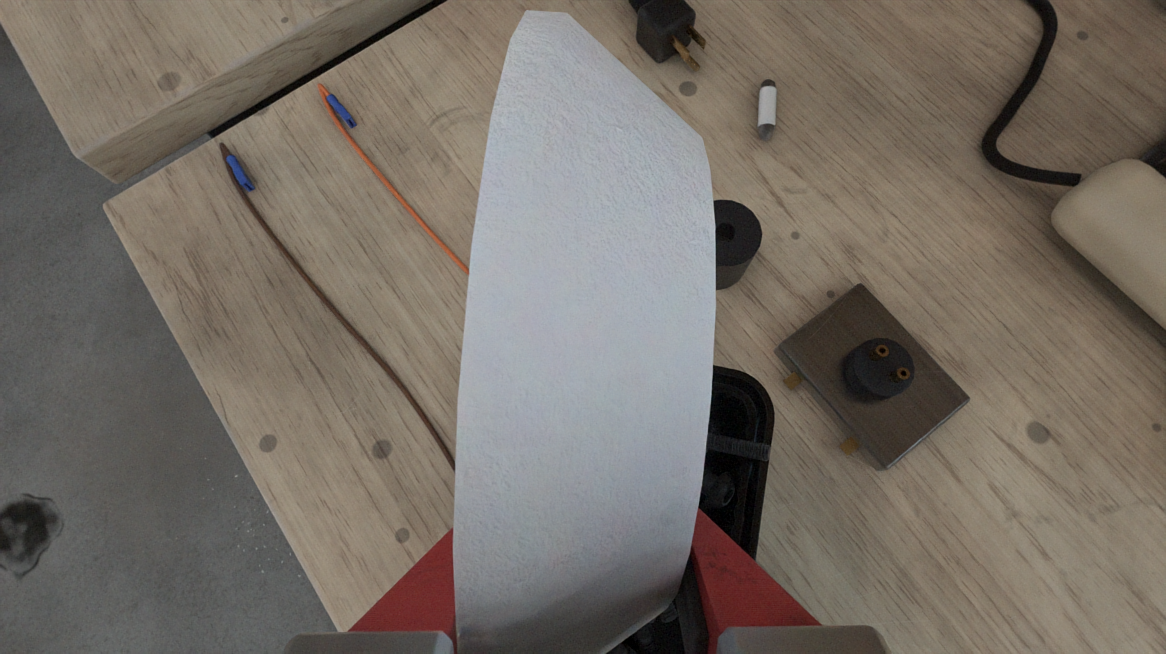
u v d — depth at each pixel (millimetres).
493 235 62
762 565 296
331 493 311
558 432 64
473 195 358
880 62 378
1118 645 282
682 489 77
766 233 347
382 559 301
